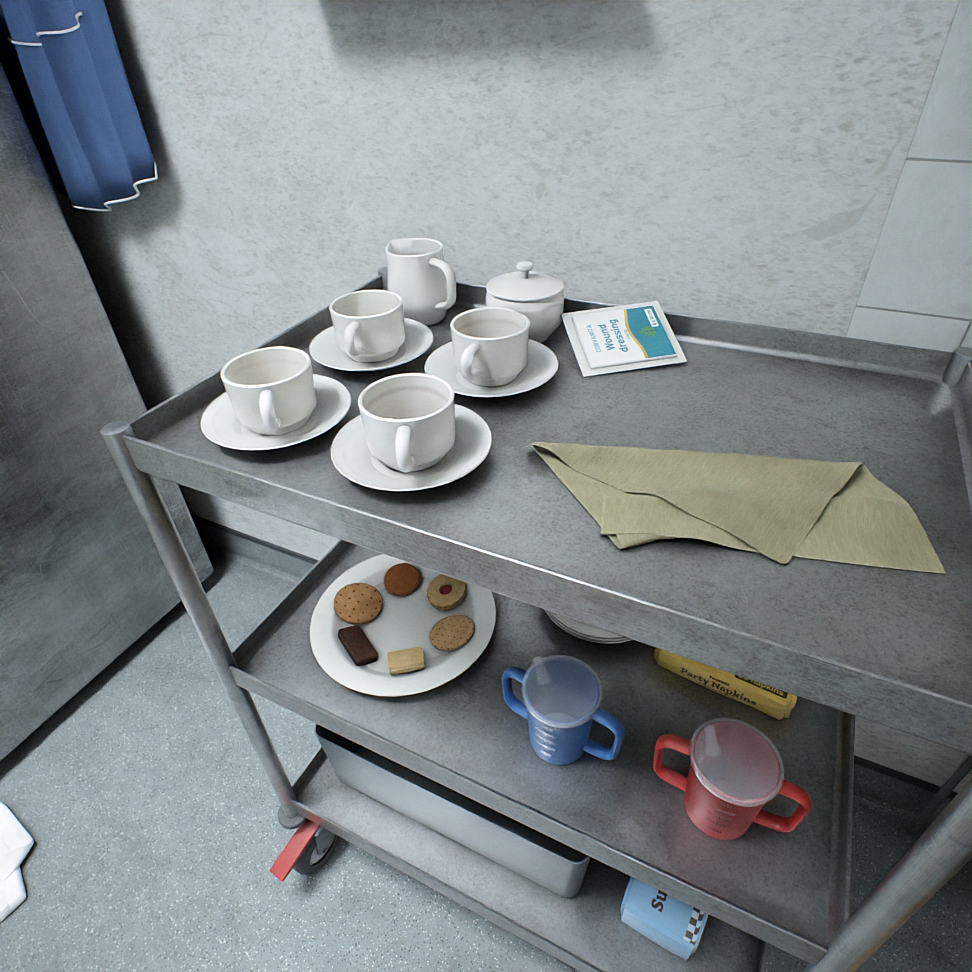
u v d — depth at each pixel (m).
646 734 0.721
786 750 0.700
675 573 0.451
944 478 0.526
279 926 1.022
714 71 0.643
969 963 0.951
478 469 0.560
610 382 0.677
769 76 0.626
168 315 1.262
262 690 0.771
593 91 0.702
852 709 0.365
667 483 0.530
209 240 1.095
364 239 0.950
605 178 0.748
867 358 0.677
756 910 0.579
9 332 1.049
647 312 0.737
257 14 0.826
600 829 0.641
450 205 0.856
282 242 1.024
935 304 0.671
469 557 0.444
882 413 0.609
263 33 0.837
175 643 1.490
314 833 1.028
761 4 0.598
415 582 0.902
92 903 1.058
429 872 0.928
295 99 0.870
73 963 0.992
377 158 0.865
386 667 0.801
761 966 0.800
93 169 1.039
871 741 1.064
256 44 0.850
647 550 0.471
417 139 0.825
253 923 1.026
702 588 0.439
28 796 1.208
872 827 1.110
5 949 1.010
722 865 0.610
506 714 0.748
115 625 1.382
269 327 1.151
